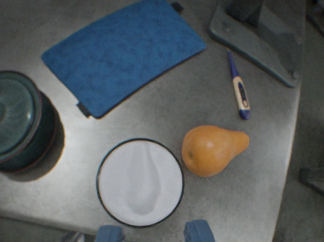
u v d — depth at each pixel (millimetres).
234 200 329
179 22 220
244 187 333
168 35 216
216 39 262
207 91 279
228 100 296
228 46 274
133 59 208
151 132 258
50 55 170
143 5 194
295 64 327
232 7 232
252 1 210
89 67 189
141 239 277
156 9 201
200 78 270
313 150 1677
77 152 223
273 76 322
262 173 345
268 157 345
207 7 247
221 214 323
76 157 224
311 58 1536
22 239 883
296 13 327
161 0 205
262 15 277
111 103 220
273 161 352
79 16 177
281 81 328
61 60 175
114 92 215
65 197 226
